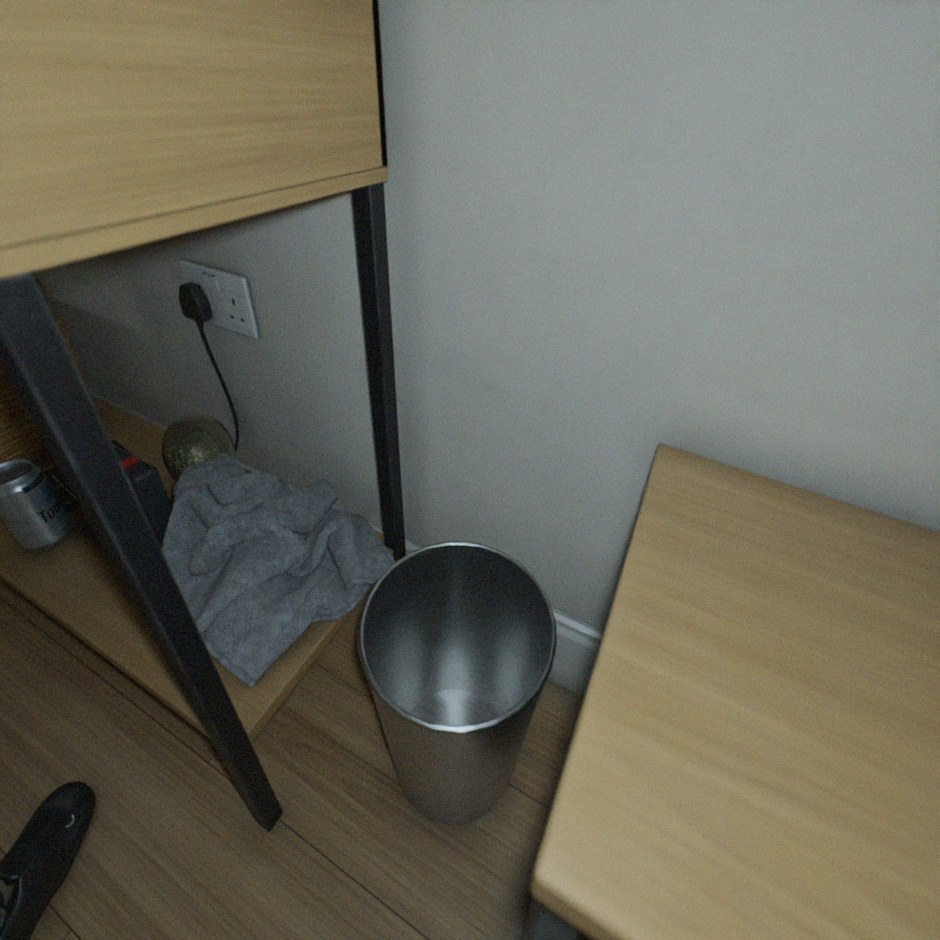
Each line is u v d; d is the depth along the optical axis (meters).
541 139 0.423
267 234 0.627
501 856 0.602
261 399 0.810
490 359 0.559
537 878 0.219
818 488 0.455
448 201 0.491
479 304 0.531
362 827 0.618
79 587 0.656
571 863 0.222
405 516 0.778
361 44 0.398
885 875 0.224
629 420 0.514
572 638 0.706
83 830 0.597
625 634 0.316
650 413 0.499
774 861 0.226
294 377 0.741
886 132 0.323
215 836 0.604
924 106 0.310
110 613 0.628
